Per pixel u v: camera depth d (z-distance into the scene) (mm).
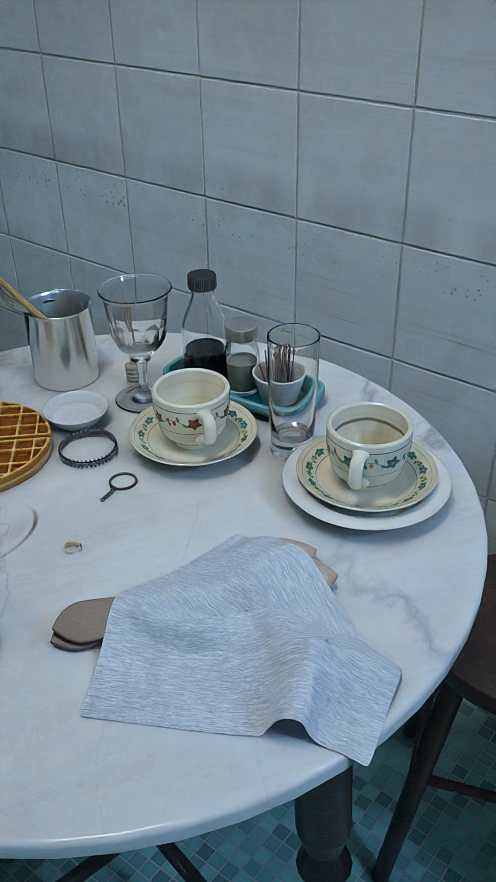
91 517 852
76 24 1535
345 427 868
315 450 894
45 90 1664
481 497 1443
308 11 1241
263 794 594
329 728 631
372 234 1343
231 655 692
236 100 1391
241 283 1567
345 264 1401
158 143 1540
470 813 1394
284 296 1516
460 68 1141
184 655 697
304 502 834
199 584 736
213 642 697
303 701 618
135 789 599
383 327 1411
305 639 655
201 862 1333
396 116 1229
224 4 1324
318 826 746
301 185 1386
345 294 1429
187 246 1611
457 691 1068
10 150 1815
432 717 1140
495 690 1040
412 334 1381
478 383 1344
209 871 1321
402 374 1430
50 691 672
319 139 1326
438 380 1390
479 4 1089
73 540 824
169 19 1402
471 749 1495
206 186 1514
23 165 1807
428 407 1427
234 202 1490
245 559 756
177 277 1666
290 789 600
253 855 1341
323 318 1482
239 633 700
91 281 1840
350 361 1487
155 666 689
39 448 926
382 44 1194
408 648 702
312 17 1242
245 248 1523
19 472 895
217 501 870
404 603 745
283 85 1323
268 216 1458
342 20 1215
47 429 959
